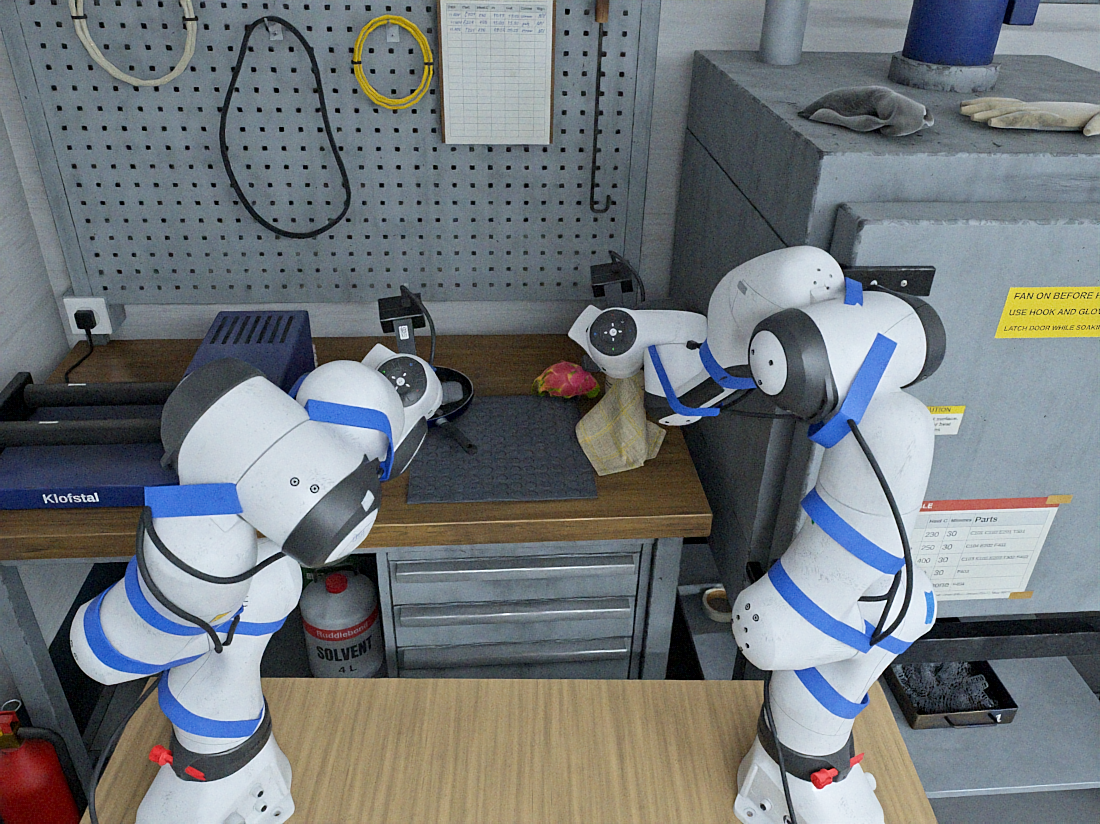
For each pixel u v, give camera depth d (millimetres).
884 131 1221
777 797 1149
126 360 1926
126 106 1726
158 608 859
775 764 1147
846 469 910
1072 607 1499
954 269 1147
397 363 1155
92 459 1531
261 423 778
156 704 1322
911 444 876
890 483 892
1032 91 1519
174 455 791
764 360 911
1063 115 1267
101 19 1644
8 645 1582
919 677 2029
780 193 1299
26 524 1447
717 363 1129
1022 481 1344
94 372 1878
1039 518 1386
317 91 1818
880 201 1185
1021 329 1202
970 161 1167
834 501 934
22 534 1425
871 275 1128
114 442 1523
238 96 1734
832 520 937
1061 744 1902
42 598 1913
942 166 1167
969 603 1473
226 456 771
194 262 1901
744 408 1497
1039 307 1187
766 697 1132
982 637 1565
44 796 1501
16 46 1655
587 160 1860
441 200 1877
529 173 1863
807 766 1114
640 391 1637
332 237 1981
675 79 1867
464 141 1785
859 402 888
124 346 1981
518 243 1942
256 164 1805
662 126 1916
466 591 1629
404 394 1146
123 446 1567
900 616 929
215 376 786
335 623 1869
